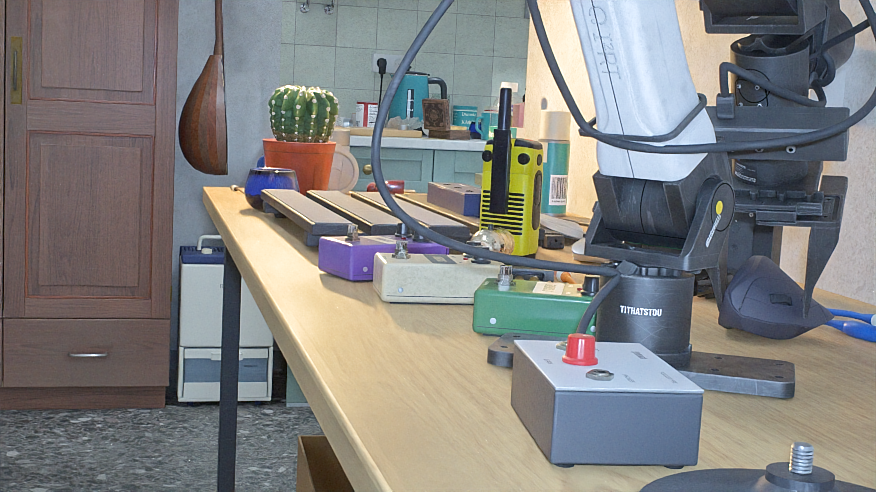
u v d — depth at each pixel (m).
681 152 0.744
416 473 0.567
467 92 4.503
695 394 0.587
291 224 1.584
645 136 0.749
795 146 0.812
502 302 0.896
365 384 0.735
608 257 0.796
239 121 4.318
